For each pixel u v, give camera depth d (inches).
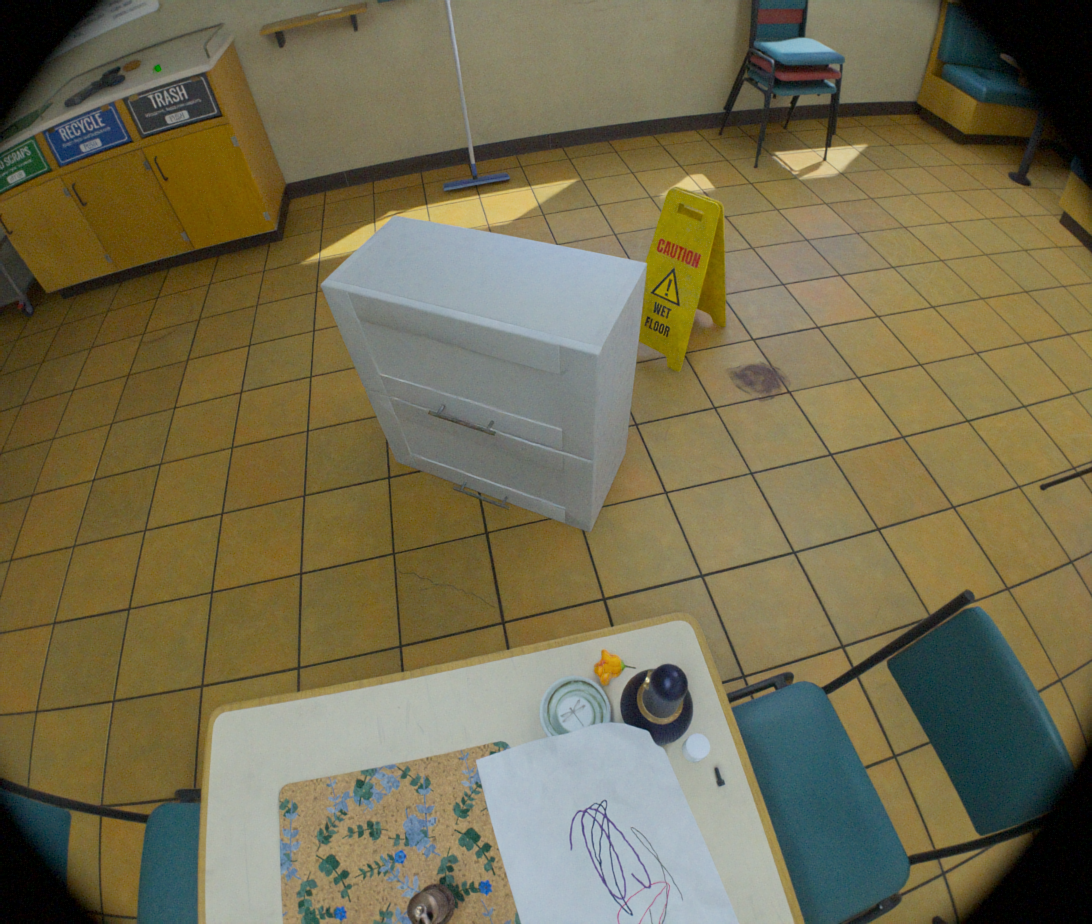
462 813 26.48
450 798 26.94
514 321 48.27
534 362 49.08
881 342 85.83
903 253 100.30
